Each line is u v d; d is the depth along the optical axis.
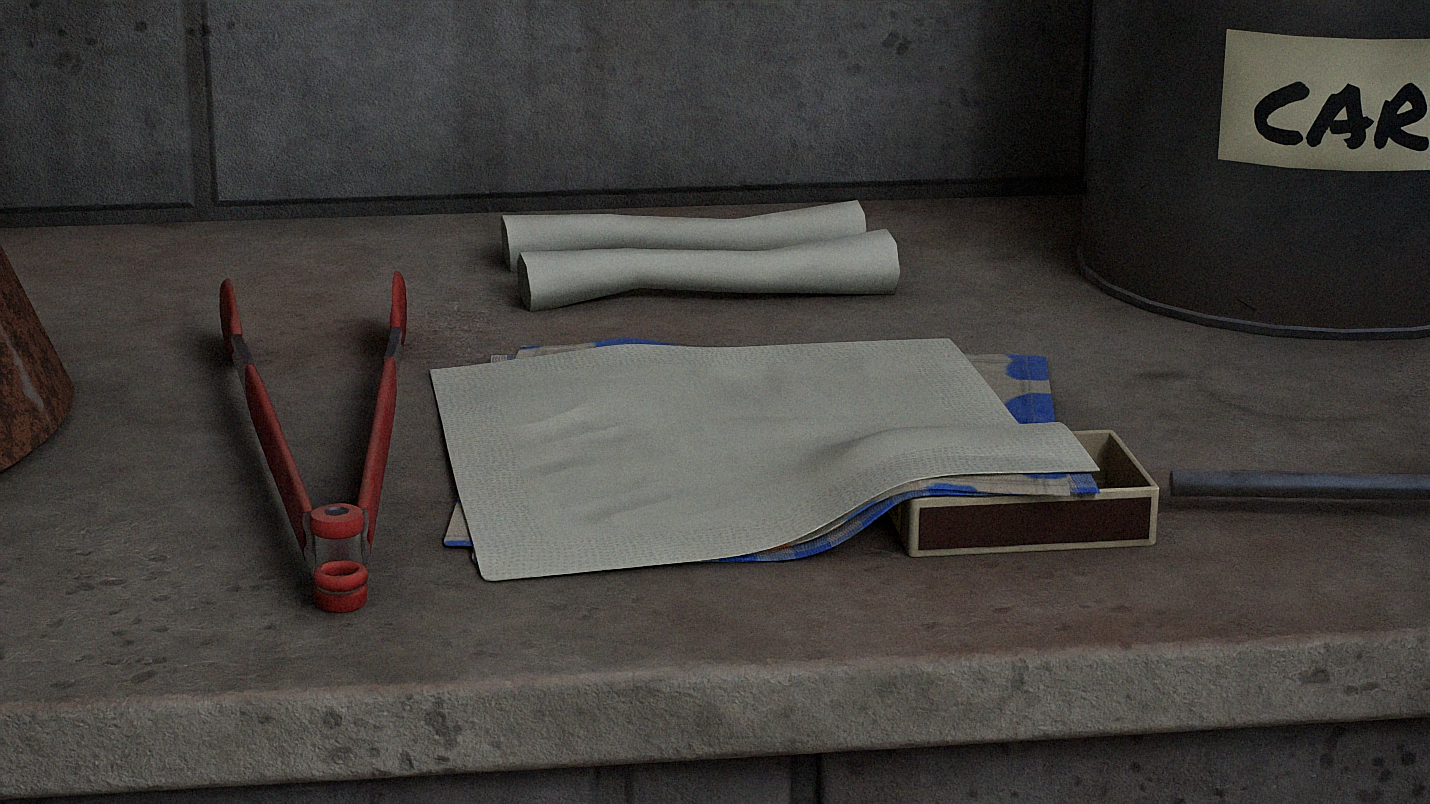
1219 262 1.049
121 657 0.764
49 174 1.187
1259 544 0.847
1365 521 0.866
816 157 1.233
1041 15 1.224
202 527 0.856
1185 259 1.058
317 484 0.892
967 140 1.240
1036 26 1.226
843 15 1.212
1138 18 1.052
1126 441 0.935
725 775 0.794
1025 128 1.241
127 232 1.177
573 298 1.075
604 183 1.223
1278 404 0.972
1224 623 0.790
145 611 0.794
